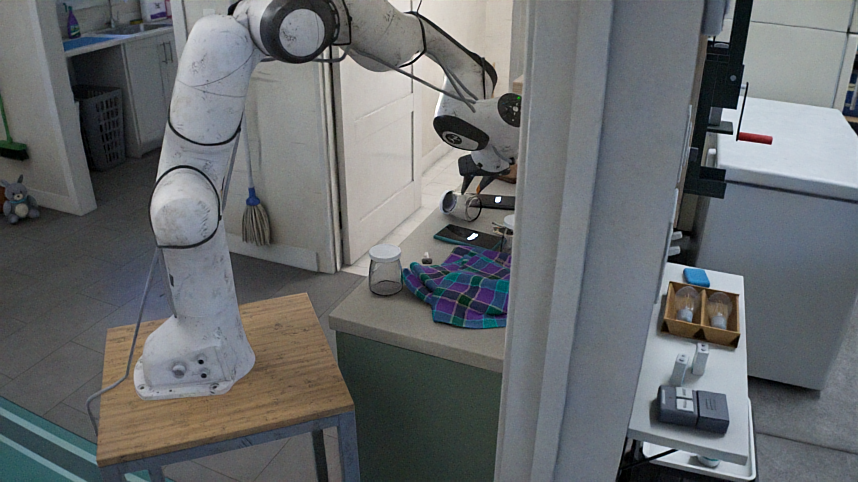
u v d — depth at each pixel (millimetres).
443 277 1271
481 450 1183
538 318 725
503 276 1271
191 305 1053
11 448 2034
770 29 2899
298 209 3061
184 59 911
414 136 3595
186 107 920
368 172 3218
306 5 875
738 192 2087
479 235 1470
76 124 3632
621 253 651
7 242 3471
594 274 674
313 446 1568
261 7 897
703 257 2234
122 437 994
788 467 1967
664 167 597
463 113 1153
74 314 2808
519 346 752
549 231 675
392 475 1319
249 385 1119
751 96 3063
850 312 2087
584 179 622
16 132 3761
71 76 4645
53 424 2152
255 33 917
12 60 3503
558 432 768
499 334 1138
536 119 629
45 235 3551
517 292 722
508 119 1127
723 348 1045
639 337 683
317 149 2869
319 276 3126
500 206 1622
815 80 2904
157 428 1016
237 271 3171
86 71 4605
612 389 724
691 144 1399
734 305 1127
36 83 3491
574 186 630
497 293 1188
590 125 598
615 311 682
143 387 1101
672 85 563
